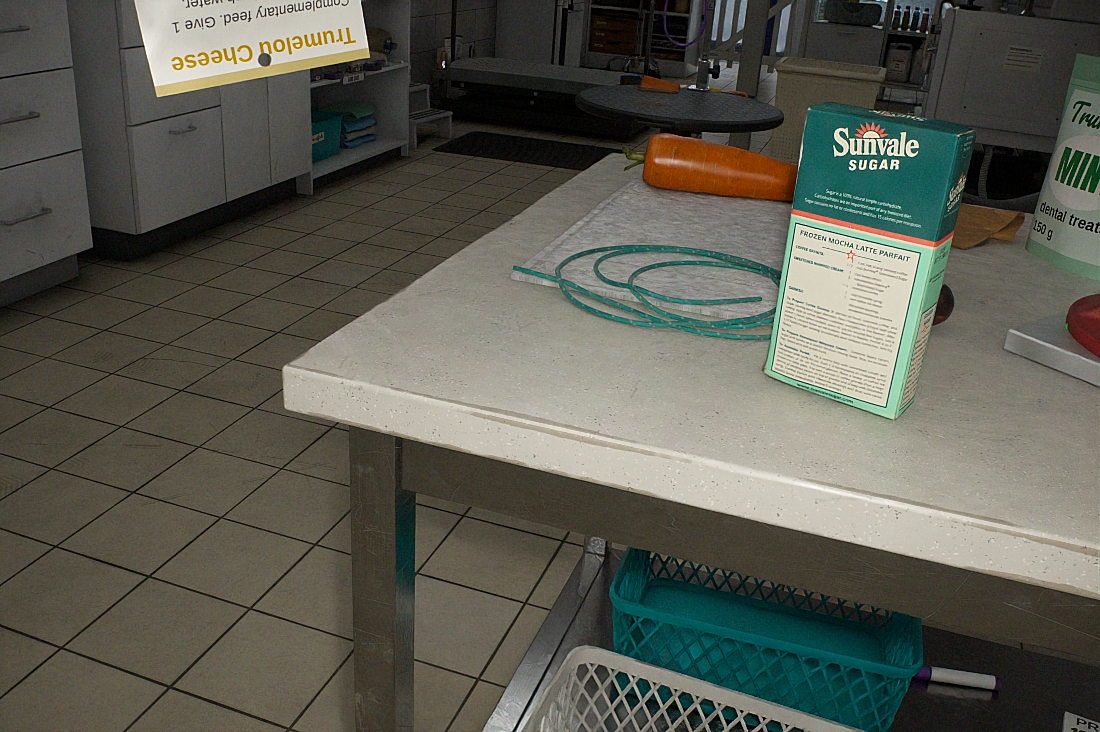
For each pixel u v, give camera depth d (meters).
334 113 4.302
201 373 2.429
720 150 1.052
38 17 2.566
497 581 1.745
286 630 1.588
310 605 1.650
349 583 1.711
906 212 0.559
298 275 3.118
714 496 0.549
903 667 1.028
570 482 0.621
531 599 1.705
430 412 0.592
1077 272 0.914
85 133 2.992
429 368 0.628
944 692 1.200
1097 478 0.552
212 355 2.529
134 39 2.866
